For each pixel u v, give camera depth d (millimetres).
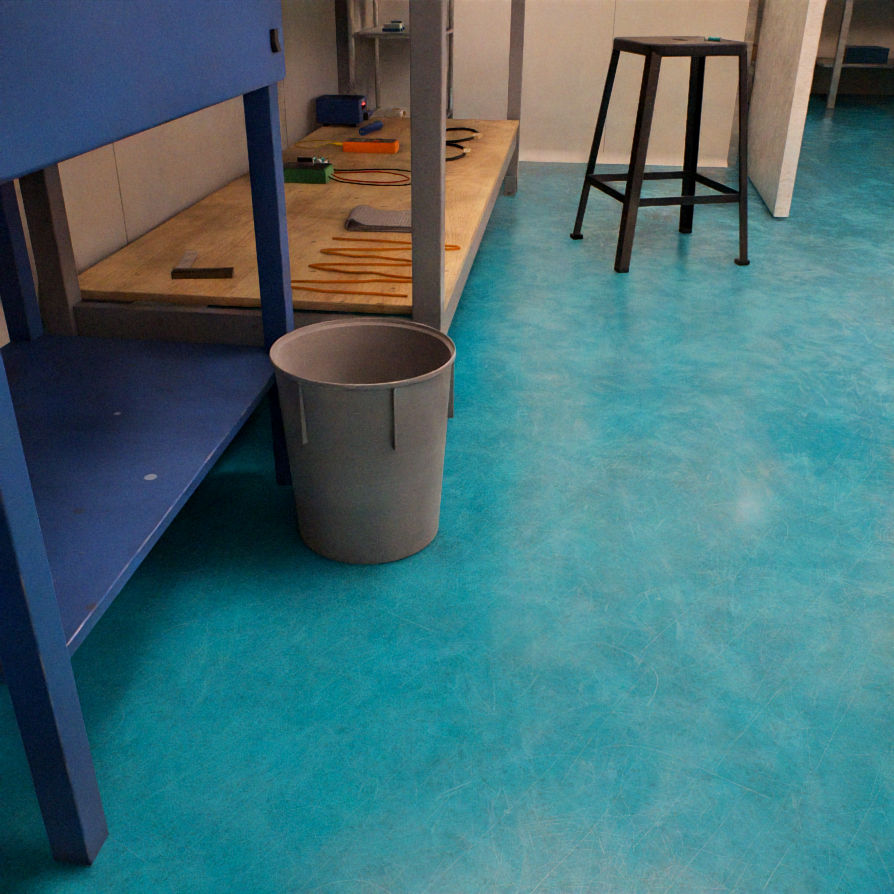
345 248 1720
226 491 1422
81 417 1151
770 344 1997
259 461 1509
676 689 1037
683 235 2812
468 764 938
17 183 1473
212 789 907
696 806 892
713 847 851
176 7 859
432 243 1351
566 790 909
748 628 1134
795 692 1034
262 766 933
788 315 2165
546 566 1249
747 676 1057
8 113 613
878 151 4146
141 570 1235
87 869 826
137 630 1123
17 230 1326
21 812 881
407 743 962
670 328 2082
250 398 1205
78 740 789
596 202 3202
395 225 1843
